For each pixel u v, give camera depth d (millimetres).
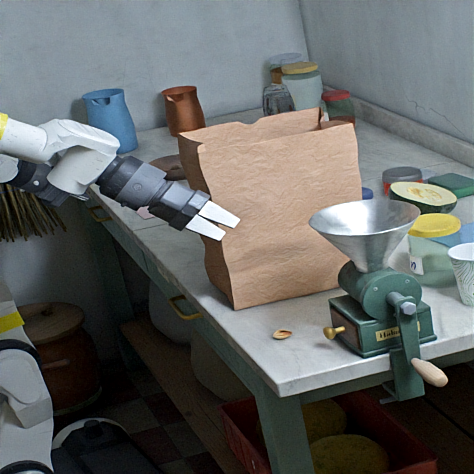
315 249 2058
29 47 3179
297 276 2067
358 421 2762
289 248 2037
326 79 3362
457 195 2460
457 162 2702
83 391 3261
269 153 1952
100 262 3401
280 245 2028
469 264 1907
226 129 2085
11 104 3227
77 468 2778
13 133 1769
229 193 1965
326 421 2595
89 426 2823
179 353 3255
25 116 3253
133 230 2544
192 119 3194
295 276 2065
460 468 2526
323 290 2094
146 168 1877
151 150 3141
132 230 2545
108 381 3528
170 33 3283
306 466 2084
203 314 2125
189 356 3229
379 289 1780
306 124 2120
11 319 2400
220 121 3339
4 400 2464
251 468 2558
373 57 3002
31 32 3164
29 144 1791
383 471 2426
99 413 3341
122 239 2884
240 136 2095
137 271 3548
